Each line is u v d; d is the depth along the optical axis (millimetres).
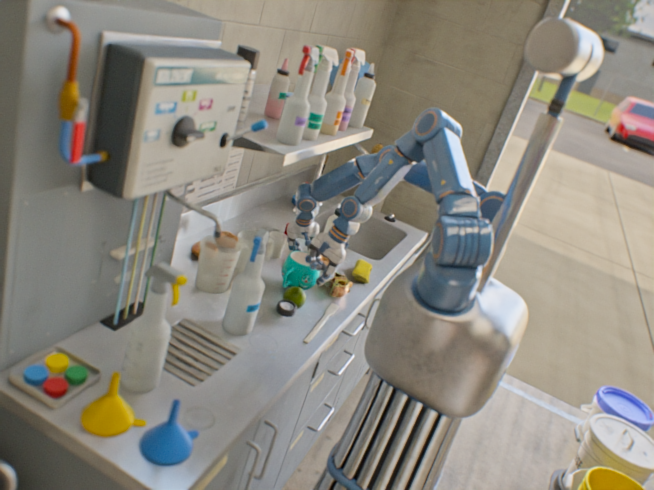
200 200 2055
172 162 1275
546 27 1215
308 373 1748
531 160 1346
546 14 2795
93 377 1265
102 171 1192
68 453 1161
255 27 1926
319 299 1923
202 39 1384
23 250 1143
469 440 2969
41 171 1102
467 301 1362
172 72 1145
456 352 1373
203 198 2069
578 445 3214
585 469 2357
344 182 1791
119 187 1188
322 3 2297
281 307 1719
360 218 1611
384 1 2914
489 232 1268
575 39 1185
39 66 1000
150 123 1150
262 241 1483
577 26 1201
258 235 1480
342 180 1785
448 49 3077
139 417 1231
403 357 1443
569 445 3189
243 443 1403
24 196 1090
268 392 1427
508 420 3230
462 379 1384
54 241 1211
